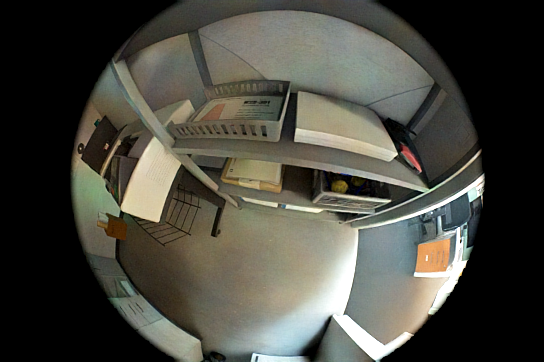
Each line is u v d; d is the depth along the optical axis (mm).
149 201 258
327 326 521
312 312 634
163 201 324
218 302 664
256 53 266
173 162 359
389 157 241
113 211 688
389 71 184
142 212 224
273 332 524
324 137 246
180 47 172
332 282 767
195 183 612
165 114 305
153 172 270
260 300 711
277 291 755
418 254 662
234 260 874
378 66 192
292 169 681
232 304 671
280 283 791
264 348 383
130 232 825
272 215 1056
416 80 131
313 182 619
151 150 247
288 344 422
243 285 773
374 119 279
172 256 820
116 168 138
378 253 835
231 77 359
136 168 199
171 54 184
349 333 267
